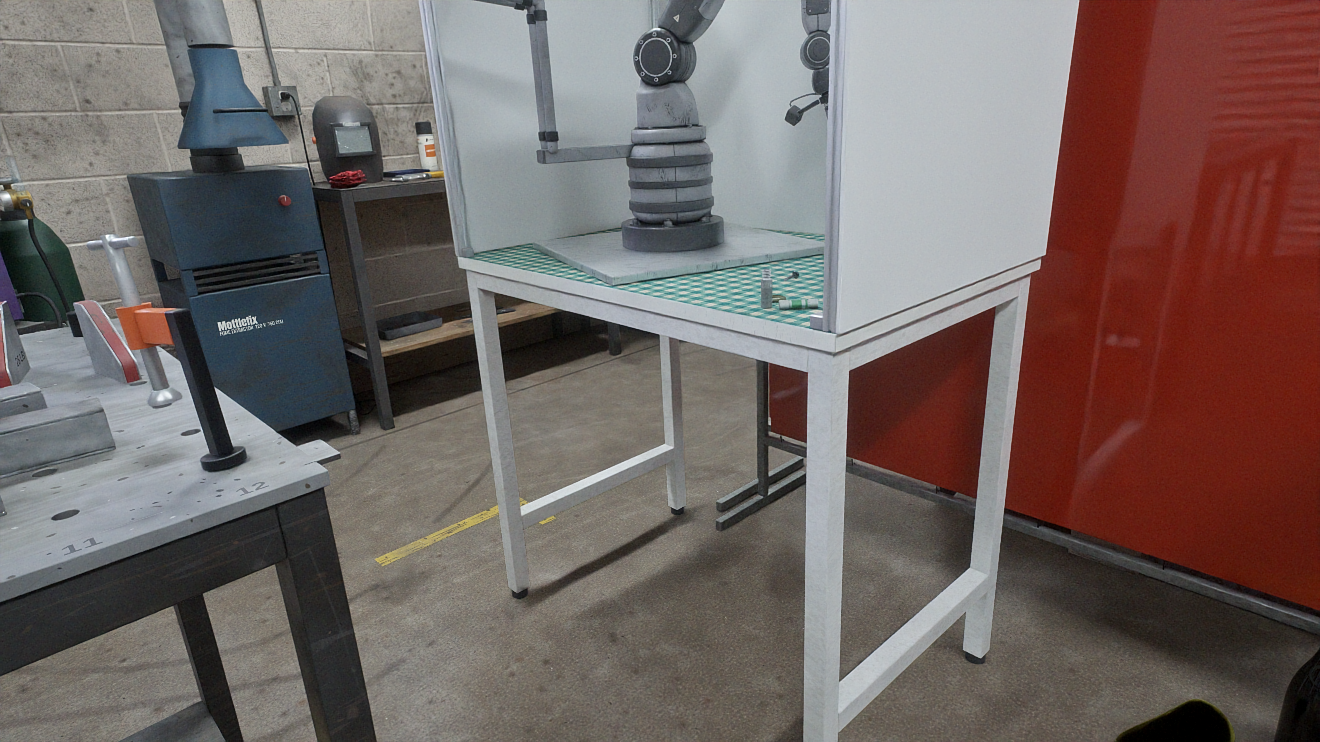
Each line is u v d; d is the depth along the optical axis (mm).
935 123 972
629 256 1407
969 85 1009
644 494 2323
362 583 1954
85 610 505
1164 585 1792
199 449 644
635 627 1730
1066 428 1544
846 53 825
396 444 2781
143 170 2648
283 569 613
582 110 1734
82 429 635
